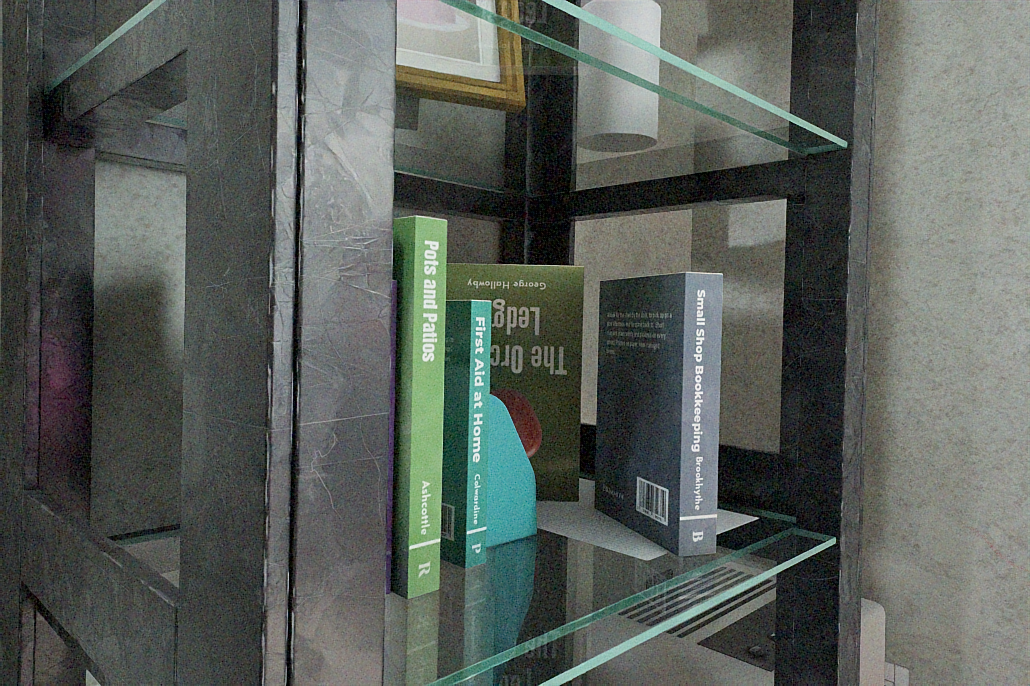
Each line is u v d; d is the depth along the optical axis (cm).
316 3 25.3
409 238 45.2
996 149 92.8
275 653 24.9
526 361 70.2
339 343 26.3
